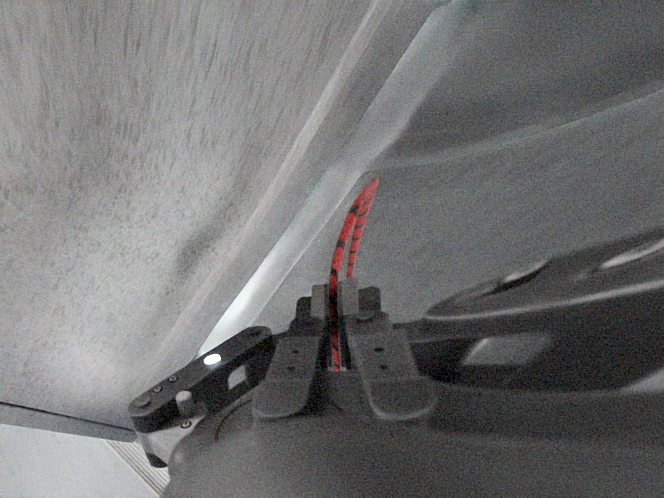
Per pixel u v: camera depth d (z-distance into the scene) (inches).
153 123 10.96
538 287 3.41
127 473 66.90
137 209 12.34
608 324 3.14
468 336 3.51
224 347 4.79
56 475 77.74
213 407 4.81
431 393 2.59
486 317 3.41
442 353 3.76
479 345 3.77
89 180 10.57
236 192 14.60
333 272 5.13
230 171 13.76
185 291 17.60
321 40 13.92
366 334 3.90
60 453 76.82
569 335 3.22
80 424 20.11
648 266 3.18
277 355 3.87
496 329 3.39
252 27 12.01
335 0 13.65
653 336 3.10
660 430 2.39
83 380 17.62
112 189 11.20
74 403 18.38
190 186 12.97
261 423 3.24
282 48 12.97
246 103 12.85
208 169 13.04
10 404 16.06
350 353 4.01
